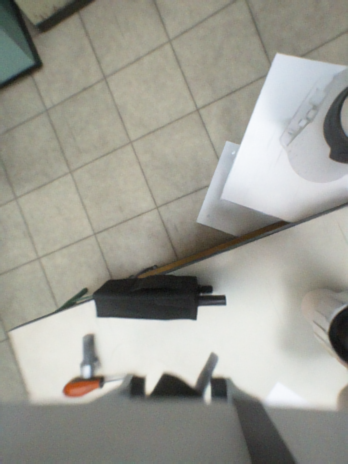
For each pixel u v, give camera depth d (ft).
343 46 3.165
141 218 3.702
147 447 0.238
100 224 3.826
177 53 3.538
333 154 1.133
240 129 3.408
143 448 0.236
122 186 3.743
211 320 1.116
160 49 3.580
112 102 3.736
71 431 0.263
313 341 1.040
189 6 3.491
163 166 3.620
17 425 0.278
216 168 3.444
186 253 3.593
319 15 3.206
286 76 1.465
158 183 3.640
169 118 3.584
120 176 3.745
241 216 3.399
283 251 1.051
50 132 3.939
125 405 0.309
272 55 3.311
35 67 3.917
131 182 3.715
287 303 1.054
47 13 3.538
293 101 1.461
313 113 1.237
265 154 1.497
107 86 3.743
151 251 3.688
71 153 3.883
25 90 3.995
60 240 3.960
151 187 3.661
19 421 0.285
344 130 1.006
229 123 3.432
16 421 0.285
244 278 1.084
